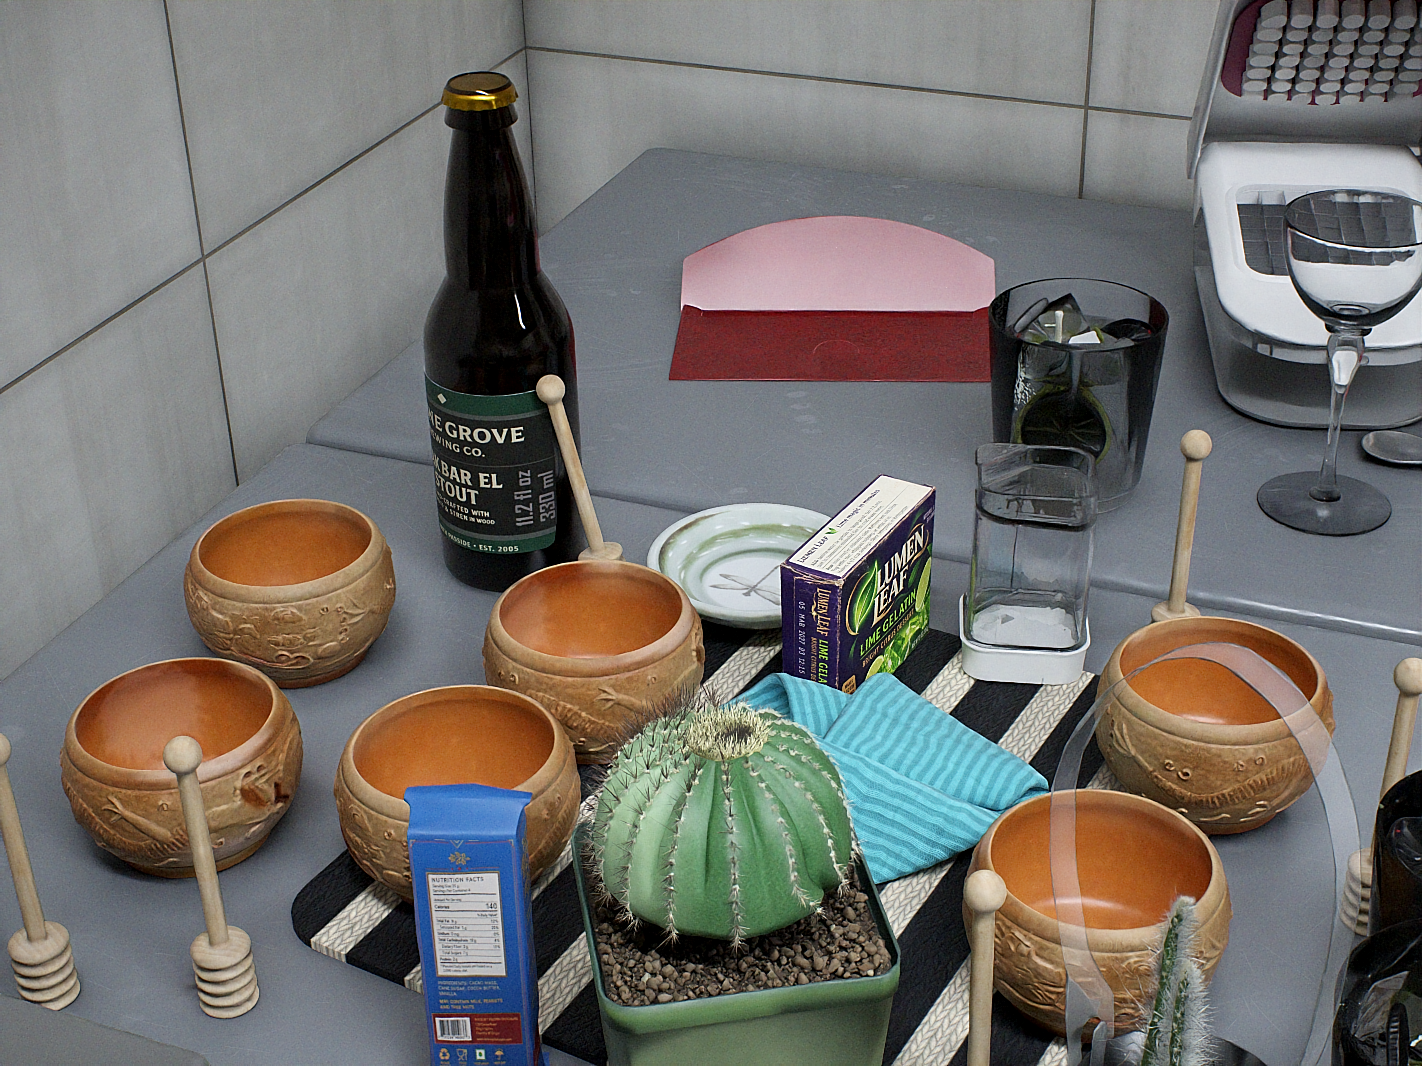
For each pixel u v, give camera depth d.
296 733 0.808
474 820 0.649
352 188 1.325
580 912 0.775
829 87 1.435
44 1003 0.740
